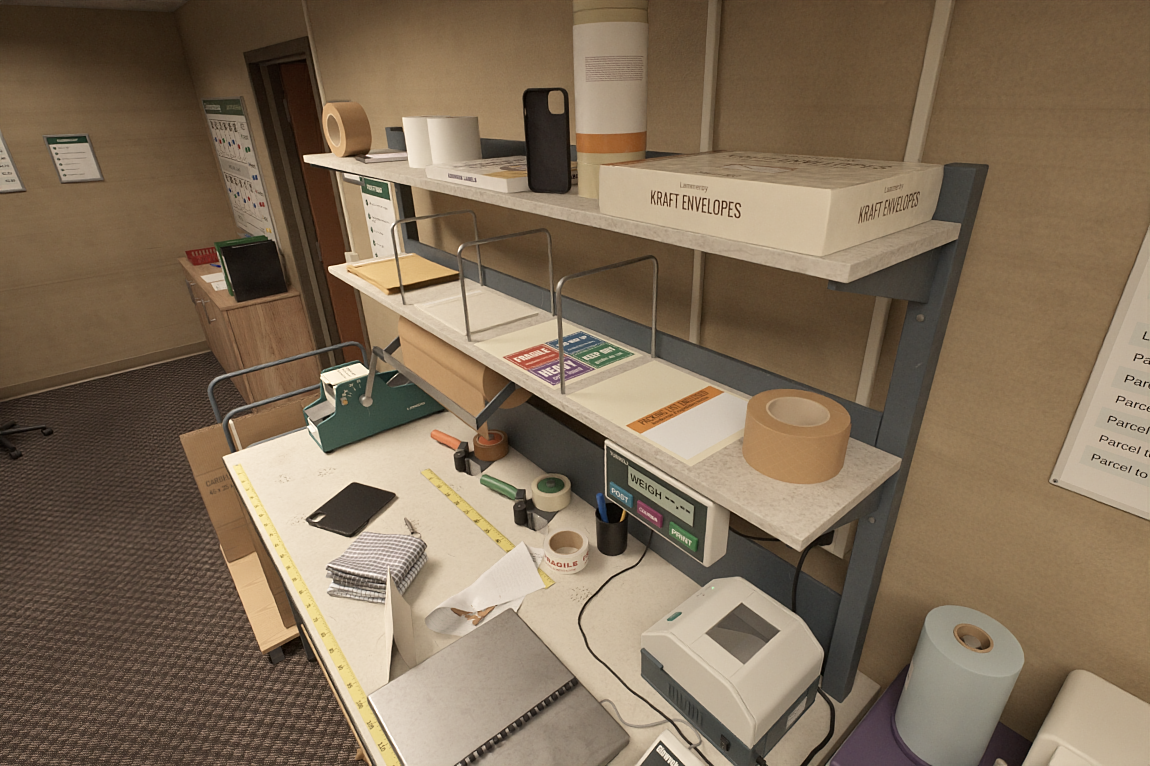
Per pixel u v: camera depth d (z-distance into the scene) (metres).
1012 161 0.703
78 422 3.868
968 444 0.840
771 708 0.903
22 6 3.635
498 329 1.287
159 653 2.236
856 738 0.865
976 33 0.693
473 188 1.005
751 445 0.791
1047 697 0.861
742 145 0.975
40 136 3.868
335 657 1.150
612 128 0.830
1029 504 0.802
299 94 3.158
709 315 1.142
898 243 0.594
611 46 0.786
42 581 2.588
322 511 1.537
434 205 1.901
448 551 1.410
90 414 3.963
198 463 2.390
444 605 1.198
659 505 0.864
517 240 1.586
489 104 1.497
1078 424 0.726
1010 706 0.909
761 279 1.025
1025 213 0.708
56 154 3.941
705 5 0.951
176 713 2.016
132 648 2.260
